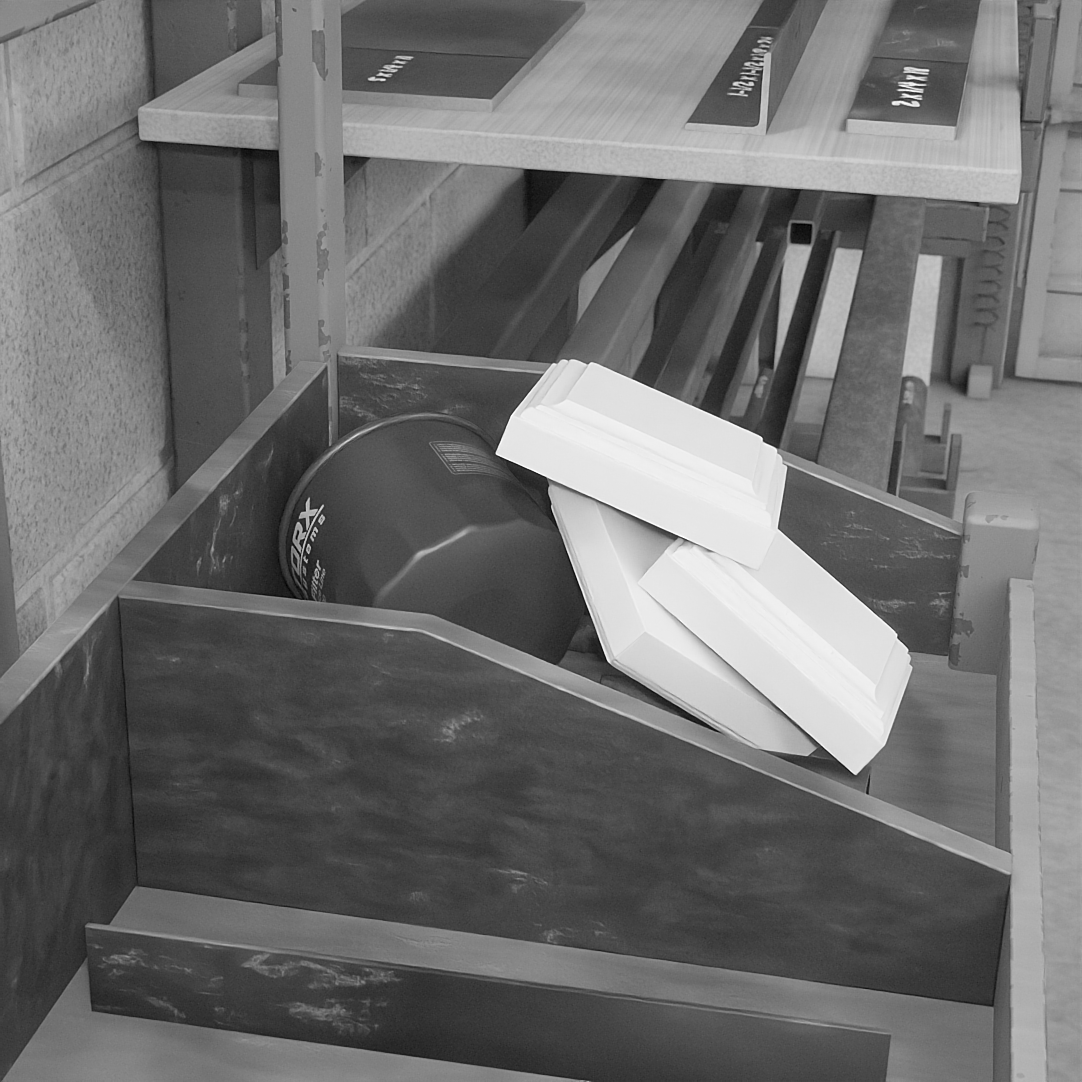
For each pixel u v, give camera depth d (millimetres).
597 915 665
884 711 722
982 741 803
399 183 1710
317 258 840
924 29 1182
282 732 662
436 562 750
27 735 597
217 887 692
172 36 1138
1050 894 2268
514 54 1090
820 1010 646
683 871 652
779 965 659
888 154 934
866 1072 592
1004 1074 571
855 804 633
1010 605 811
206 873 691
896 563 855
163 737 672
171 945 621
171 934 621
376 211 1650
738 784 635
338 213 850
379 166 1645
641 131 964
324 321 852
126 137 1145
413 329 1807
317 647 646
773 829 639
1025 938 606
